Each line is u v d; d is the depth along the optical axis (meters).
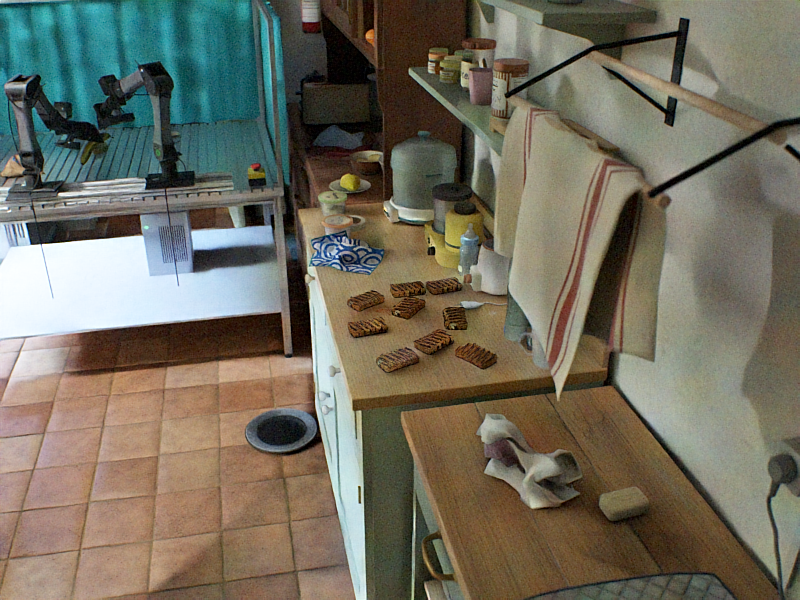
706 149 1.331
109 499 2.681
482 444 1.547
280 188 3.127
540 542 1.311
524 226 1.287
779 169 1.152
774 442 1.224
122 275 3.729
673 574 1.241
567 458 1.483
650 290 0.991
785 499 1.209
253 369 3.421
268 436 2.984
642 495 1.369
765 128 0.897
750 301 1.253
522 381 1.720
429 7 2.454
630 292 1.015
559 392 1.192
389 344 1.849
